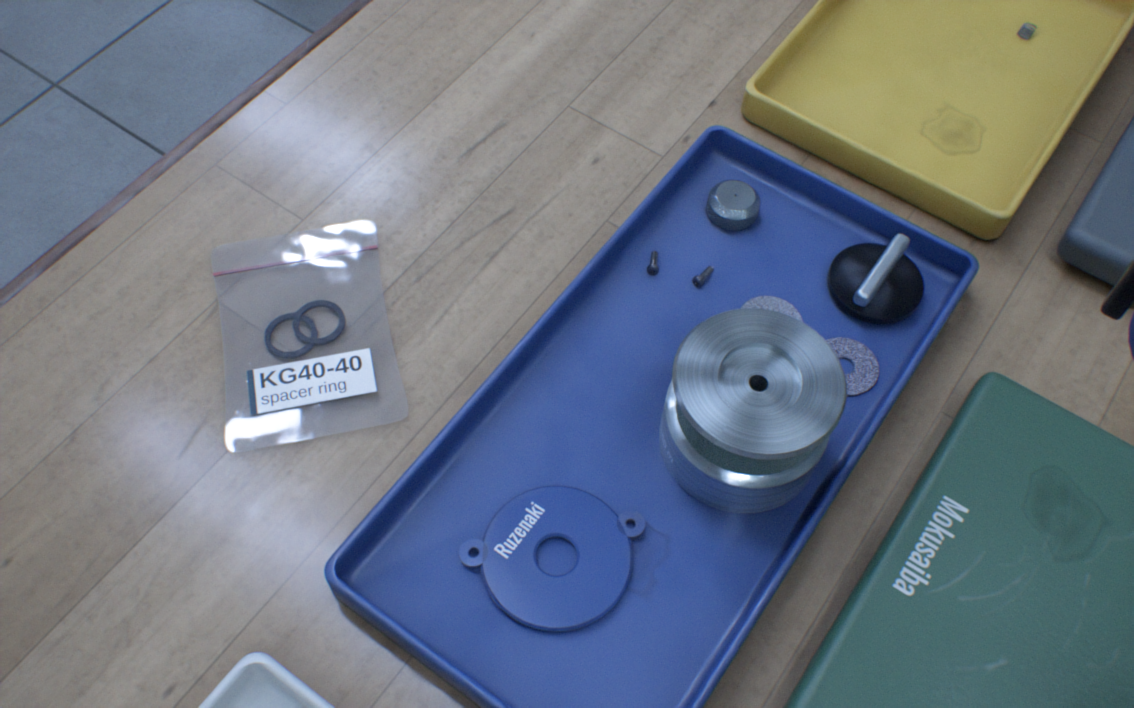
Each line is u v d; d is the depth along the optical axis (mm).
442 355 361
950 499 317
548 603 310
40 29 1573
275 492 334
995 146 411
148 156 1449
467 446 339
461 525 325
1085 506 317
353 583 315
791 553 310
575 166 406
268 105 419
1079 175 410
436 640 307
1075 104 407
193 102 1503
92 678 303
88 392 351
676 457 324
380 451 342
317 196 396
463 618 310
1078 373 363
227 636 310
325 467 339
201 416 347
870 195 402
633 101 425
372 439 344
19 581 317
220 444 342
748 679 307
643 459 338
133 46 1558
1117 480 321
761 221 389
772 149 413
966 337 370
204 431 344
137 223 388
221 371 356
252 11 1602
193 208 392
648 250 381
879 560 308
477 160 407
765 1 457
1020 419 332
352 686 303
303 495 333
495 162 407
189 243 383
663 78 432
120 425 345
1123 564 308
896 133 414
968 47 439
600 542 320
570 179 403
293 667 306
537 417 345
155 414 347
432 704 301
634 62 436
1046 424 331
